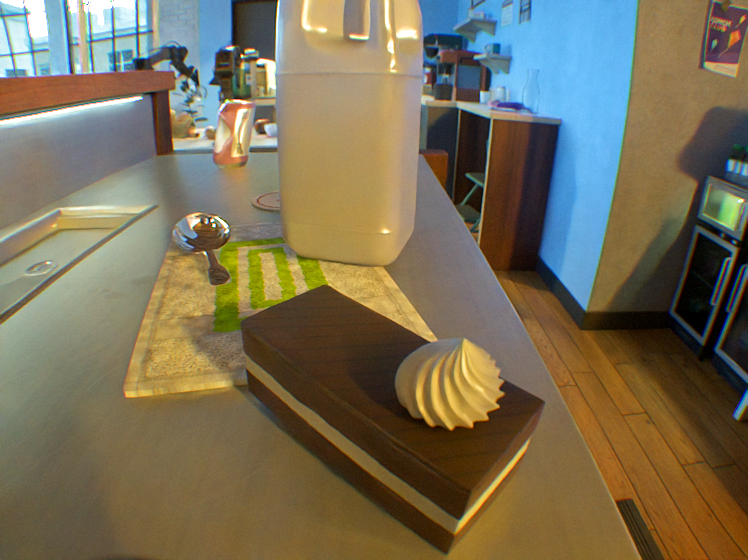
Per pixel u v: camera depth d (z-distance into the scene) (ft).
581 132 6.358
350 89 0.914
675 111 4.944
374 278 1.062
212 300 0.935
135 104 2.466
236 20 16.253
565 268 7.062
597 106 5.773
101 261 1.146
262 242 1.266
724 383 4.990
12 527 0.399
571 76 6.557
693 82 4.756
